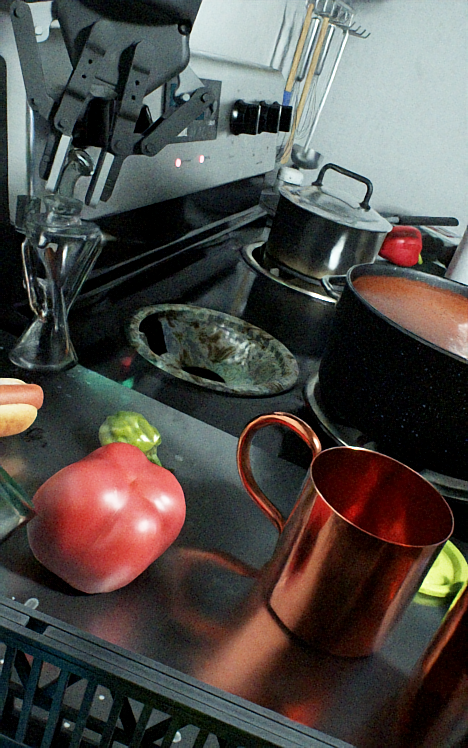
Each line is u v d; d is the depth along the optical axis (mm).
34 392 462
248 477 448
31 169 555
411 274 764
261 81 1057
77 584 360
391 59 1621
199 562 422
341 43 1522
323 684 368
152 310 762
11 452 462
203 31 973
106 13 391
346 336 628
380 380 591
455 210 1690
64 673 226
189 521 453
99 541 343
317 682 368
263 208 1358
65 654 222
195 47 970
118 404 556
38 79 396
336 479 434
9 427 450
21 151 549
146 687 219
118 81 408
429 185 1690
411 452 594
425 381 564
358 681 376
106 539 342
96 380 579
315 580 374
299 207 983
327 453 414
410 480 423
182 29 406
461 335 656
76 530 342
